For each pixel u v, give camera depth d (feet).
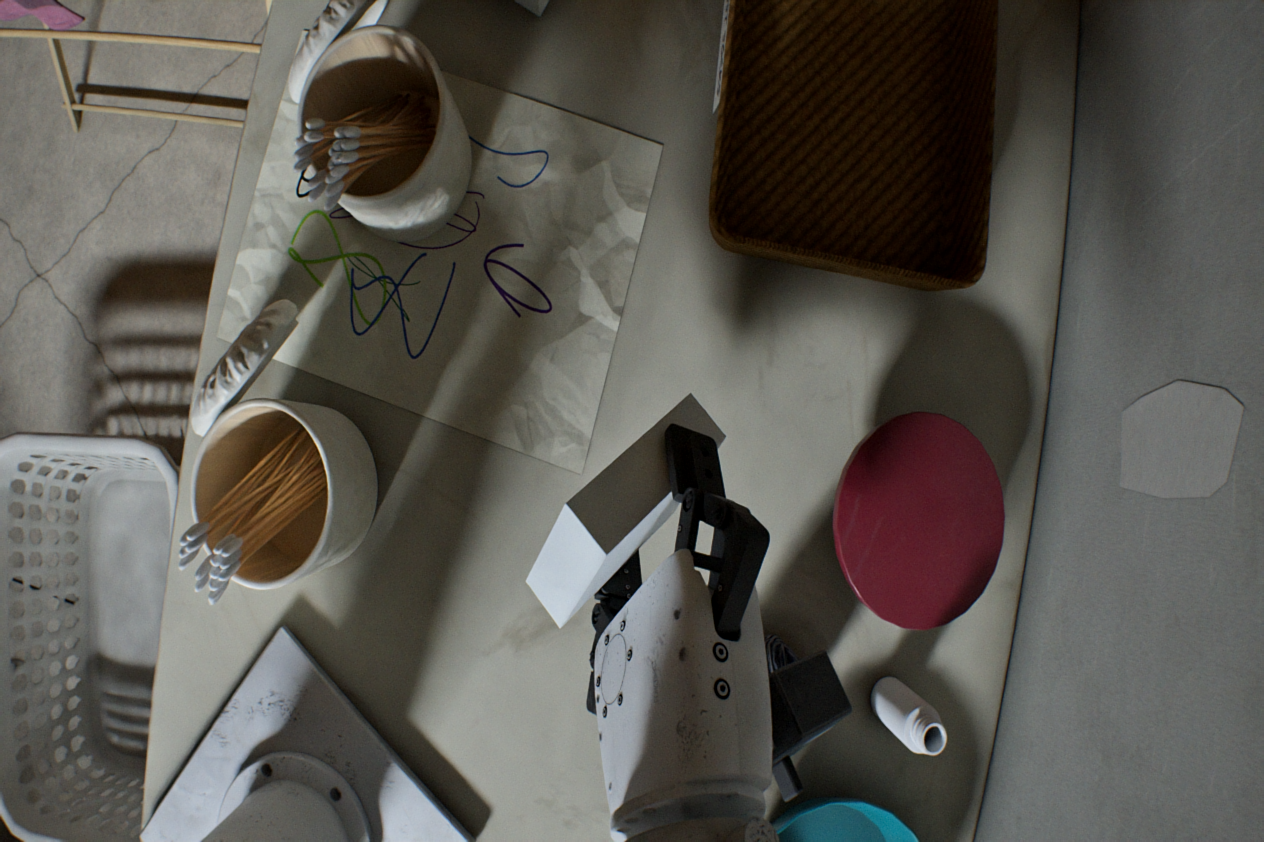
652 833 1.075
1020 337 1.881
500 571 1.865
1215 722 1.127
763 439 1.874
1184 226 1.410
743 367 1.879
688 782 1.097
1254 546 1.110
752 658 1.201
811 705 1.289
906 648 1.859
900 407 1.876
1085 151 1.845
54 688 4.778
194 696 1.856
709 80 1.899
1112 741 1.402
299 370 1.879
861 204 1.874
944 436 1.735
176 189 4.876
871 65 1.884
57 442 3.909
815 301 1.883
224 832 1.486
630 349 1.880
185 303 4.854
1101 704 1.463
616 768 1.260
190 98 4.894
